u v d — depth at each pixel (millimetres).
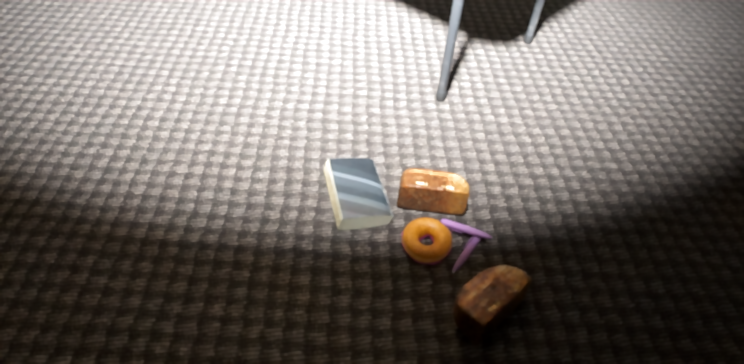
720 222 1023
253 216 989
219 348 785
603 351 805
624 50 1539
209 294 856
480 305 780
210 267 897
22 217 964
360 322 828
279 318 828
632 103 1329
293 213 999
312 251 932
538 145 1184
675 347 815
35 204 990
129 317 818
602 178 1108
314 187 1054
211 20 1580
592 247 963
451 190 964
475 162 1131
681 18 1722
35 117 1191
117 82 1310
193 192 1030
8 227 945
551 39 1572
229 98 1276
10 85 1283
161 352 777
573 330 831
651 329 837
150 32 1511
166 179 1055
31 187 1023
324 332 813
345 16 1632
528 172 1113
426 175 992
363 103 1281
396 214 1007
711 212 1043
